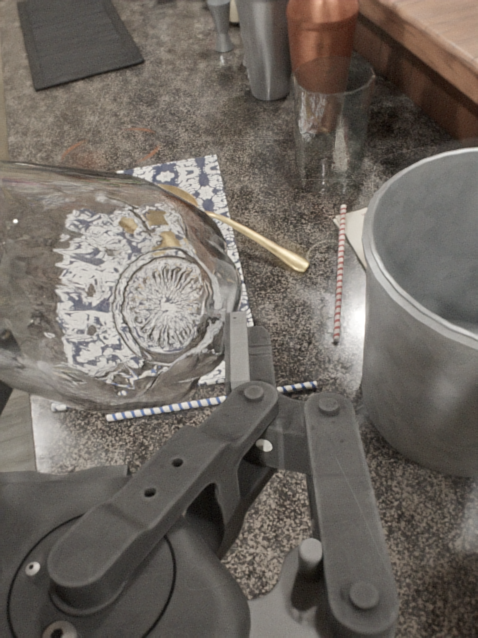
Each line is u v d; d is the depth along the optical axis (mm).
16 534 110
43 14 1138
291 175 708
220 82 884
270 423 135
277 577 403
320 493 111
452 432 382
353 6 634
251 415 131
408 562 400
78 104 886
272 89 815
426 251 464
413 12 632
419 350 336
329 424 126
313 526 118
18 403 1628
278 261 611
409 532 413
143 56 974
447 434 387
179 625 92
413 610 379
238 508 132
